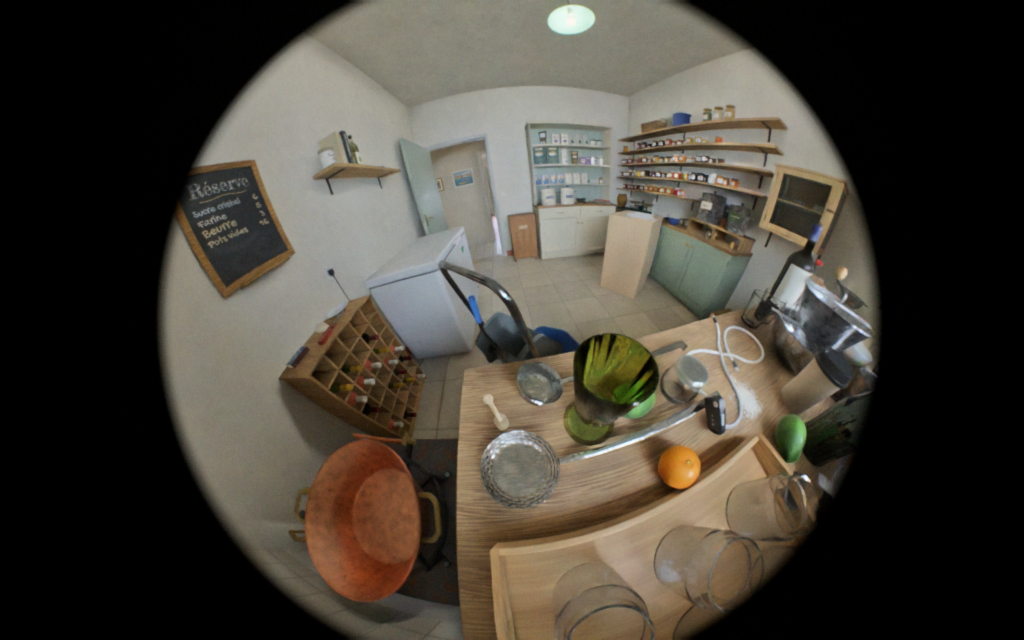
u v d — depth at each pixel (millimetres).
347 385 574
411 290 1053
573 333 1577
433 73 914
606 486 180
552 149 2019
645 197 2213
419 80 958
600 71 1031
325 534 157
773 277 784
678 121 987
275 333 427
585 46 664
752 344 281
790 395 143
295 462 354
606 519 147
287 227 463
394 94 1039
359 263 1031
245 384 258
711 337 332
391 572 153
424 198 1887
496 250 3611
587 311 1786
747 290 1078
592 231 2649
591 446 228
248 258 290
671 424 208
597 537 117
